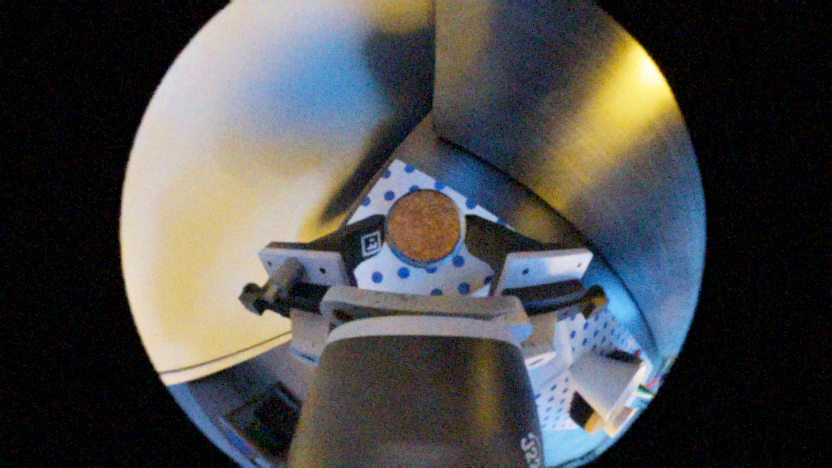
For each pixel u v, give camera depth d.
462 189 0.201
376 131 0.298
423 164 0.211
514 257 0.050
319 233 0.327
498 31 0.052
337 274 0.056
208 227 0.104
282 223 0.222
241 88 0.068
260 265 0.210
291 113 0.138
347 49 0.128
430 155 0.213
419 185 0.203
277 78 0.093
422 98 0.347
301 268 0.054
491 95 0.109
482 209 0.192
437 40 0.081
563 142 0.099
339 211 0.352
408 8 0.116
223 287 0.145
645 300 0.098
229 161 0.102
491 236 0.094
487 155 0.183
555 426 0.102
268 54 0.064
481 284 0.177
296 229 0.259
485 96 0.113
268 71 0.079
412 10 0.123
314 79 0.130
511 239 0.081
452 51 0.086
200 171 0.073
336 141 0.231
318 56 0.110
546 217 0.187
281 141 0.150
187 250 0.079
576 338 0.148
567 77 0.052
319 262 0.054
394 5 0.101
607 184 0.089
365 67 0.172
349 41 0.119
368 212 0.201
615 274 0.157
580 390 0.093
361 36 0.123
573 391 0.122
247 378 0.951
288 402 0.794
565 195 0.145
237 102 0.074
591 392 0.070
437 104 0.154
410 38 0.177
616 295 0.150
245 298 0.053
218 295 0.137
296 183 0.210
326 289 0.057
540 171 0.147
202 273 0.105
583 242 0.175
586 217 0.141
